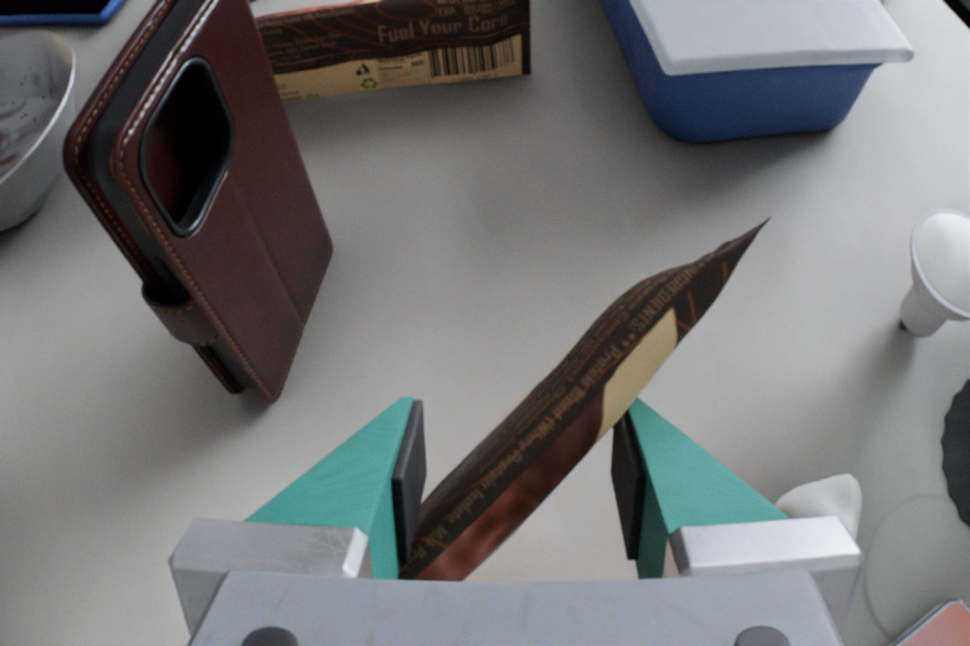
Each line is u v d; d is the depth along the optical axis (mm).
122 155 175
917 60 384
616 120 367
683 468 125
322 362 315
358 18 337
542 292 324
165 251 205
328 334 321
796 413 291
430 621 79
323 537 102
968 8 1350
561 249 334
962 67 382
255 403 309
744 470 282
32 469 299
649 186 347
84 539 283
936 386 290
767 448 285
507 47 364
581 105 373
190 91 226
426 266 334
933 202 335
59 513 289
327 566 96
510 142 364
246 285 260
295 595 83
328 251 332
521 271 330
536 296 323
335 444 298
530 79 384
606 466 287
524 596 83
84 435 306
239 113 230
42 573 276
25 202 338
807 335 306
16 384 320
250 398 310
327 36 343
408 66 364
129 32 435
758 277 321
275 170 265
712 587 82
